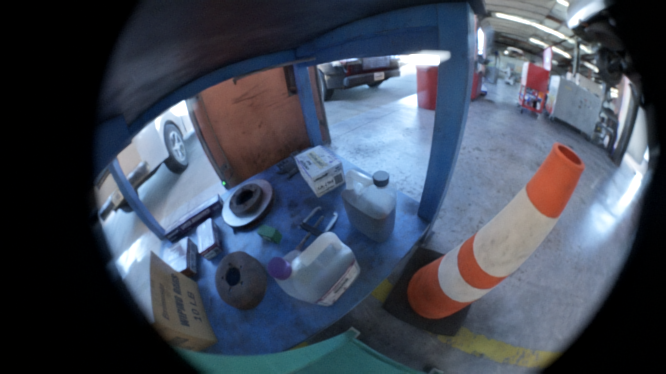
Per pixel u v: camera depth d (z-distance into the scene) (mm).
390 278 543
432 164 449
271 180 842
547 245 409
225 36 199
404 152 1366
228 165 980
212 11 86
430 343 259
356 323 372
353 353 179
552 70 8355
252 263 365
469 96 328
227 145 937
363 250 496
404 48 405
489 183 939
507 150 1257
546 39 4192
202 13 73
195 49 158
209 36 151
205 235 395
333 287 282
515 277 374
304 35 487
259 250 464
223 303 218
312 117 1018
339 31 468
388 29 349
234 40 253
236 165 1039
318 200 709
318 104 1462
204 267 309
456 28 232
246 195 729
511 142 1380
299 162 760
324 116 1429
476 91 2695
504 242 149
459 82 292
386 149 1427
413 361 200
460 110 320
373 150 1427
